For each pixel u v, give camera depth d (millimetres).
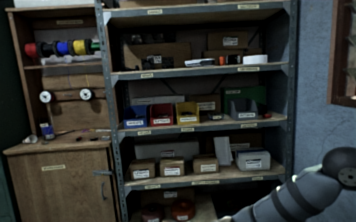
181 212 1572
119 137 1358
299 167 1393
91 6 1447
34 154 1356
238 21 1657
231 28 1717
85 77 1718
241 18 1573
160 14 1233
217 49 1595
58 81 1716
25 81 1532
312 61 1191
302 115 1320
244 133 1703
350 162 272
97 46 1531
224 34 1572
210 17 1491
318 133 1182
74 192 1415
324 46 1089
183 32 1709
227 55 1595
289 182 336
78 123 1785
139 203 1856
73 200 1425
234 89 1624
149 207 1647
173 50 1554
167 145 1709
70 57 1712
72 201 1426
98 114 1777
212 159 1499
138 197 1964
